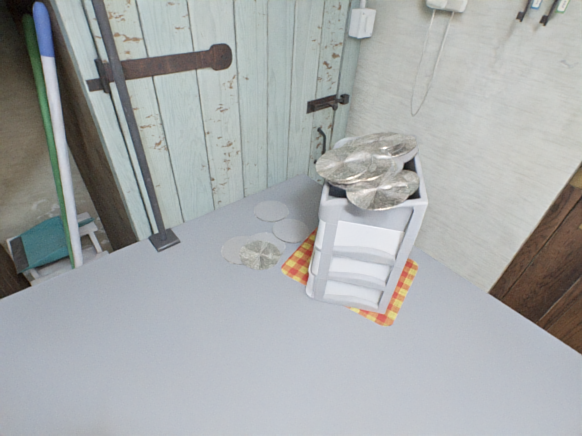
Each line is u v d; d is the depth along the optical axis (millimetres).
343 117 1300
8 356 596
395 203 501
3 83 1217
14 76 1227
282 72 996
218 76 867
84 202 1647
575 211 932
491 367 632
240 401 560
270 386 581
